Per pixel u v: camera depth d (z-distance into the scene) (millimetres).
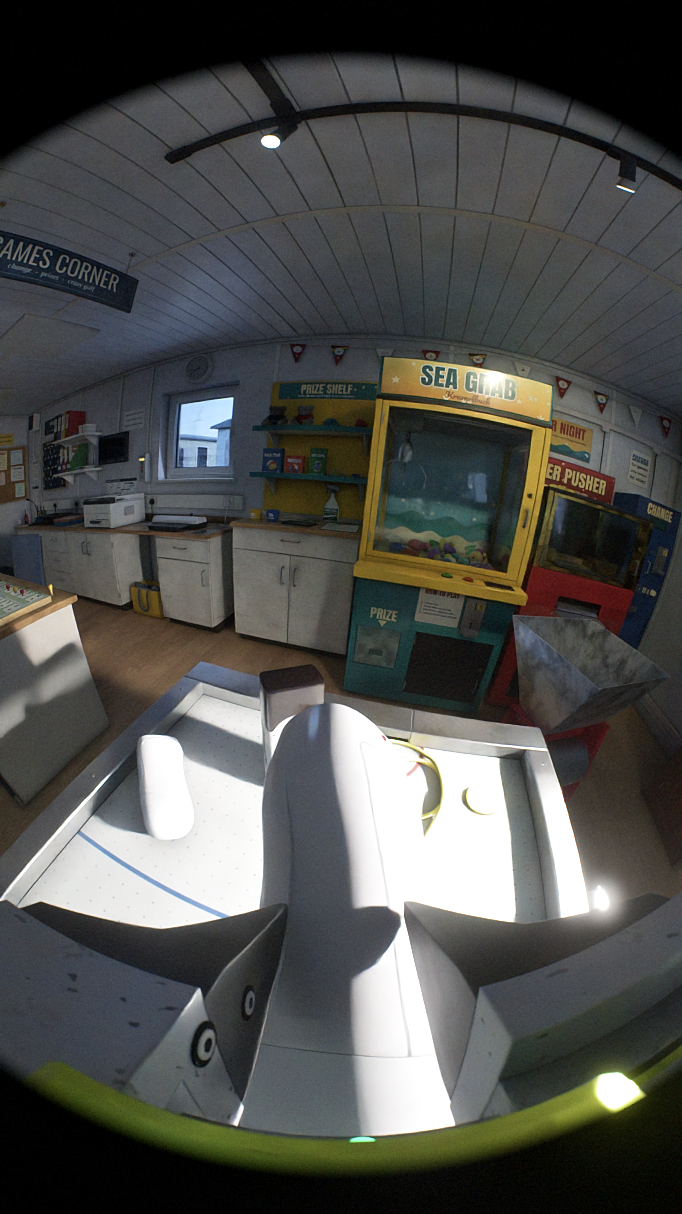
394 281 974
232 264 816
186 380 2018
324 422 1829
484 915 265
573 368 1384
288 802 106
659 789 968
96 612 2487
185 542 2080
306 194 402
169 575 2225
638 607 1649
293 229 604
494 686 1790
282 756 130
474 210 391
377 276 946
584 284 572
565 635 1196
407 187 342
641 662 918
